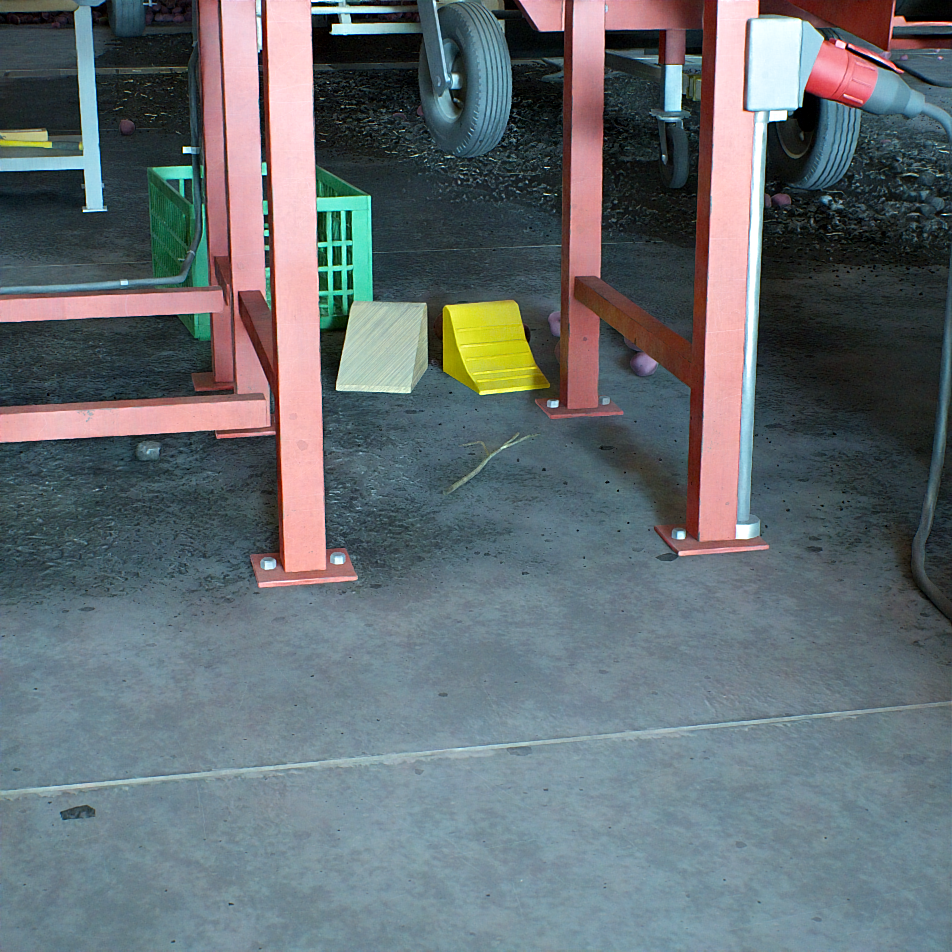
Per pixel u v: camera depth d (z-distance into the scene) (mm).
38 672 2278
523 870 1812
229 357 3606
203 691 2223
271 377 2706
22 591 2546
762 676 2265
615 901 1756
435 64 4900
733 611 2472
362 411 3441
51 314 3181
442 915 1732
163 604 2498
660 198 5819
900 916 1729
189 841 1869
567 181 3315
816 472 3072
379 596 2527
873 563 2650
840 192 5977
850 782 1992
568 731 2119
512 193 5975
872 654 2331
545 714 2160
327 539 2752
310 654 2332
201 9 3401
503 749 2071
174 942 1687
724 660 2313
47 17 14254
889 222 5343
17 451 3193
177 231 4075
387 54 11372
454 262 4856
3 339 4010
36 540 2749
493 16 4807
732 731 2115
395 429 3324
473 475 3023
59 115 8205
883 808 1935
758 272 2628
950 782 1992
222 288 3377
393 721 2142
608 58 7089
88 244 5118
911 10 3541
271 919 1725
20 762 2040
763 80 2505
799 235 5172
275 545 2727
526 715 2158
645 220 5470
